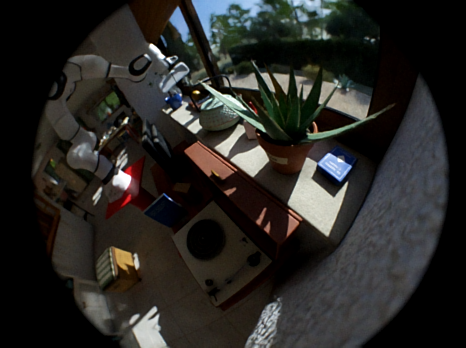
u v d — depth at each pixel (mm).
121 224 1607
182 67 526
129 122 4071
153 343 541
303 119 247
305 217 241
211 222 523
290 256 449
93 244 1514
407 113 109
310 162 309
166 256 1169
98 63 240
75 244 1095
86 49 560
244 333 614
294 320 87
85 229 1522
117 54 547
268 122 148
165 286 967
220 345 558
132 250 1289
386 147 200
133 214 1654
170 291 930
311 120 199
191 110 732
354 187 238
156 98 1027
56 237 770
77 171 2970
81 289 608
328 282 110
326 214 230
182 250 489
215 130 464
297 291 180
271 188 299
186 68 542
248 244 449
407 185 68
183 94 1092
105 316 615
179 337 615
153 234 1367
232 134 456
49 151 1875
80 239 1267
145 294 919
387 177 138
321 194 256
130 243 1360
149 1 216
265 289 822
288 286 276
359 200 219
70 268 737
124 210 1770
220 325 685
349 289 63
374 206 137
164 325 695
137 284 999
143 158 738
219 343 571
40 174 1704
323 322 52
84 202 2682
